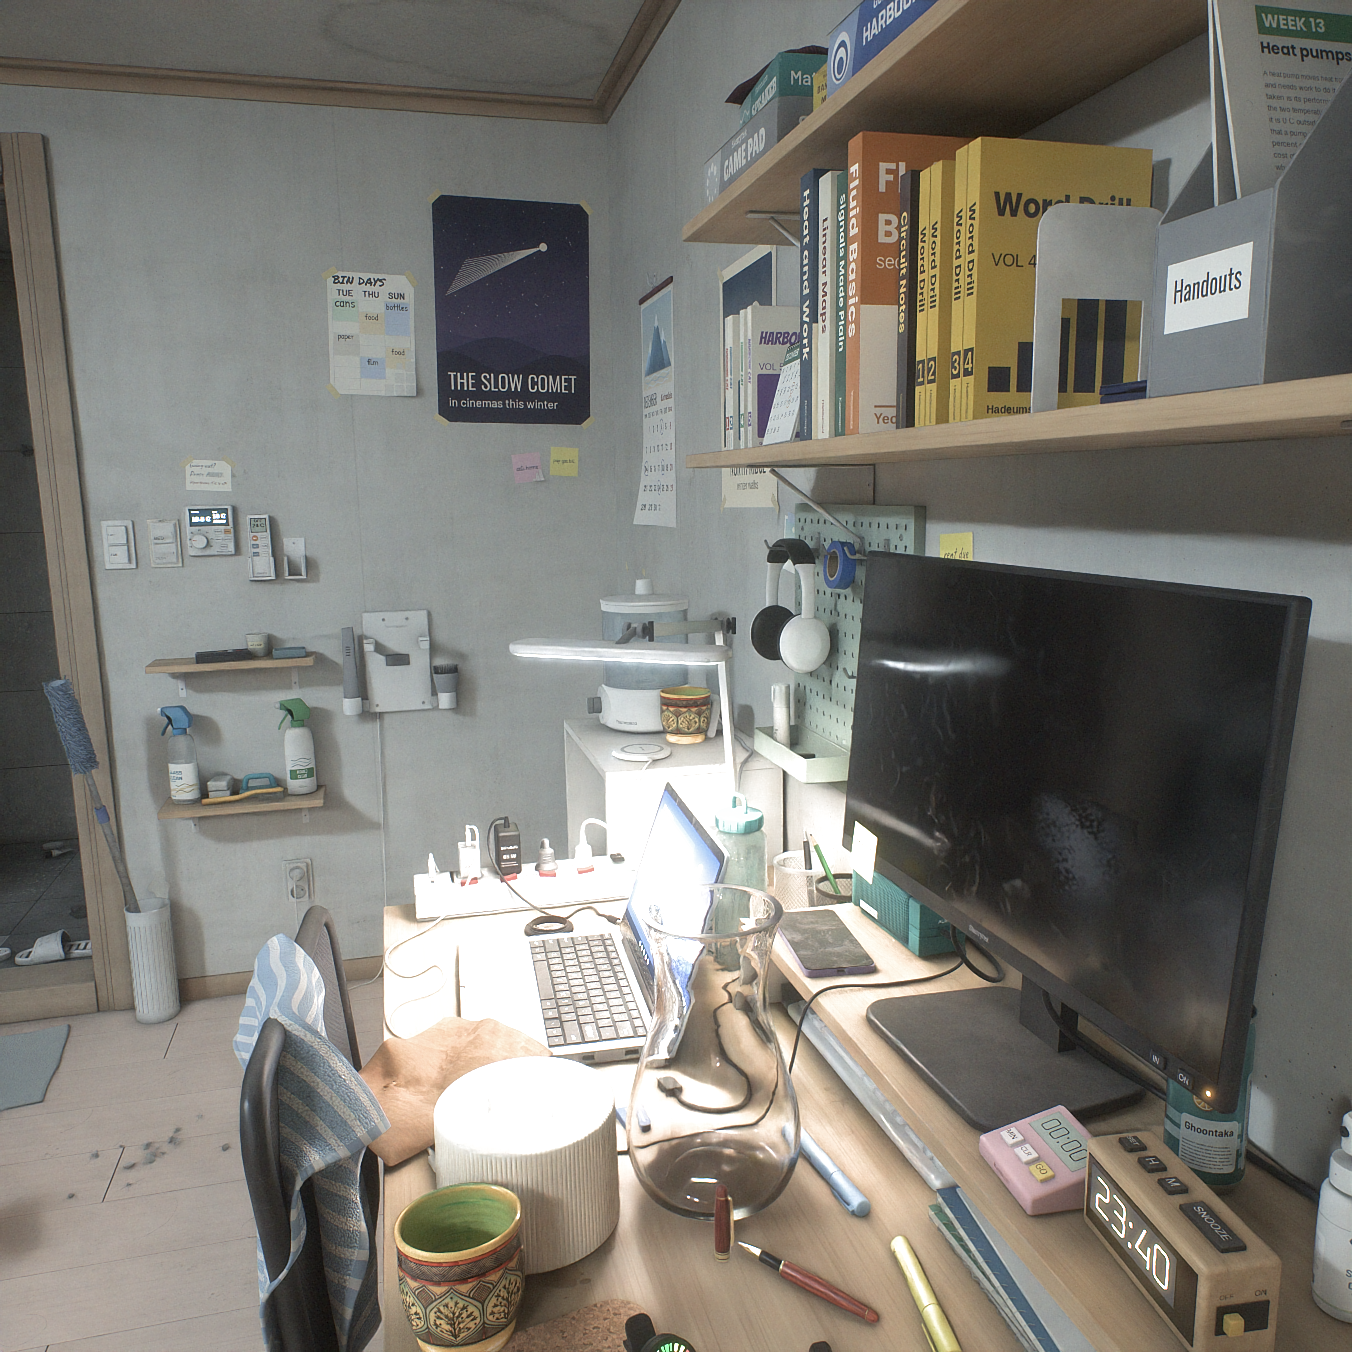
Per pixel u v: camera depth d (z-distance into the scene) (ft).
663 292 7.796
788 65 3.909
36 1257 6.365
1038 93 3.063
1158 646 2.372
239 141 8.621
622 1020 3.955
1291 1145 2.623
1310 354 1.732
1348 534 2.366
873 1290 2.694
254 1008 3.538
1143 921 2.403
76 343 8.564
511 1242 2.485
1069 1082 2.896
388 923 5.038
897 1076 3.019
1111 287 2.606
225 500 9.019
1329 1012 2.490
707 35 6.483
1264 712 2.097
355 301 9.018
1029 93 3.061
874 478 4.620
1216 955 2.202
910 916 3.770
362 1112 2.921
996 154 2.694
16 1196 6.924
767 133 3.901
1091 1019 2.566
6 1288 6.119
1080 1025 3.285
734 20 6.005
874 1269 2.766
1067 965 2.650
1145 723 2.406
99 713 8.980
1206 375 1.835
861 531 4.667
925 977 3.593
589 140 9.280
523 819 10.101
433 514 9.456
